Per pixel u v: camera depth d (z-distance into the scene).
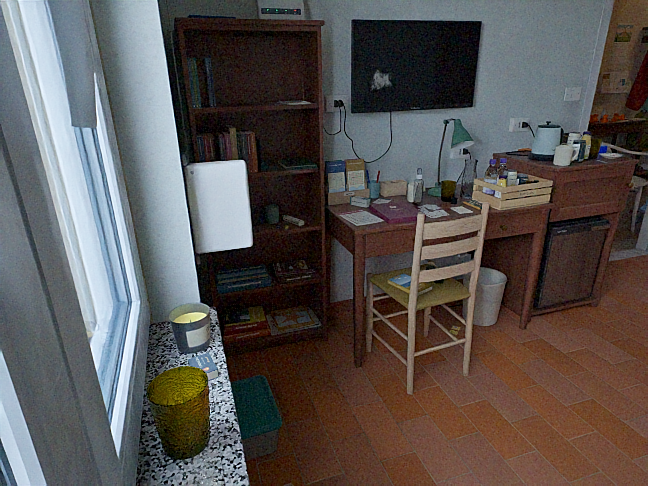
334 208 2.198
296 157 2.243
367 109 2.224
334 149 2.315
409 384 1.971
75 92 0.294
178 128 2.036
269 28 1.768
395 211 2.047
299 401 1.962
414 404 1.930
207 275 2.330
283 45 2.039
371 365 2.192
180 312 0.846
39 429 0.265
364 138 2.348
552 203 2.199
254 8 1.966
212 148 1.899
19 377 0.248
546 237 2.409
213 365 0.754
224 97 2.034
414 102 2.293
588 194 2.332
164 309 0.917
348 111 2.268
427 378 2.092
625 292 2.859
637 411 1.873
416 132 2.434
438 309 2.697
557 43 2.527
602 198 2.375
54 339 0.308
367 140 2.357
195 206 0.917
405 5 2.176
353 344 2.365
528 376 2.093
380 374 2.126
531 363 2.185
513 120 2.577
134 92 0.763
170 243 0.874
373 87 2.194
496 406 1.911
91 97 0.300
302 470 1.622
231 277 2.207
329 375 2.126
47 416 0.277
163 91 0.777
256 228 2.093
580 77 2.659
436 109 2.425
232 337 2.240
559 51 2.549
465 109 2.483
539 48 2.501
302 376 2.124
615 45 4.997
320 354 2.287
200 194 0.911
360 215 2.078
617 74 5.134
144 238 0.854
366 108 2.221
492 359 2.220
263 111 2.112
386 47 2.146
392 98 2.246
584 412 1.871
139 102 0.771
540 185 2.147
